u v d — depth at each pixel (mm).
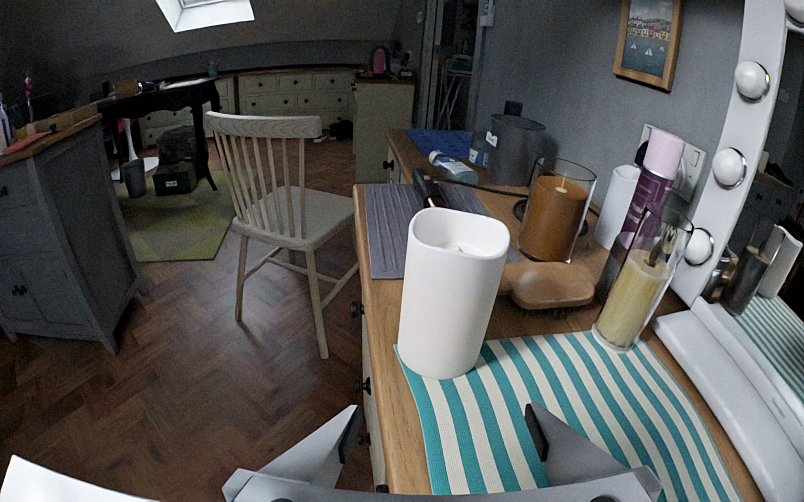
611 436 239
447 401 272
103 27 2004
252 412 1006
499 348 324
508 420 259
